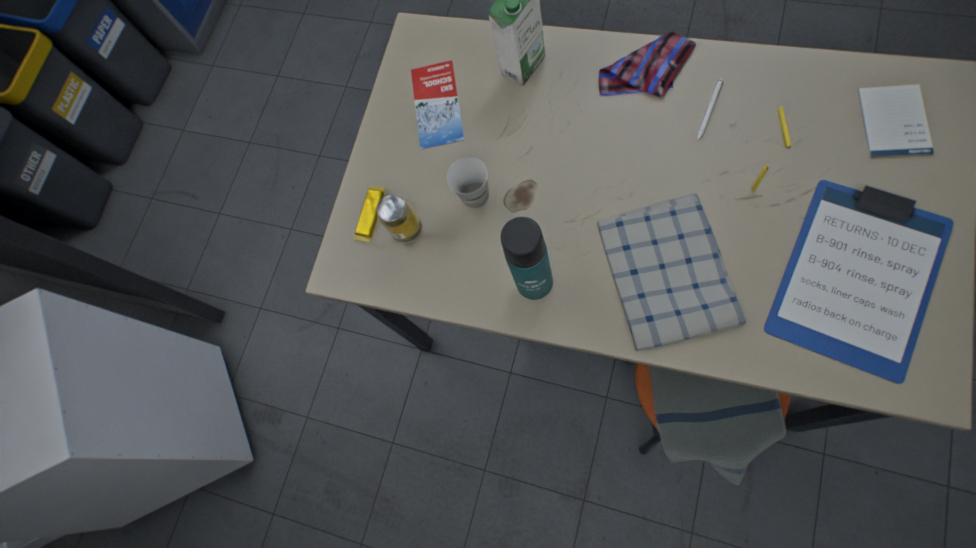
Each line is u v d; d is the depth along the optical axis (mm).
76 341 1364
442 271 1184
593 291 1123
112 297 2156
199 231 2183
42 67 1937
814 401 1686
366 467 1828
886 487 1596
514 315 1133
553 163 1217
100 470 1334
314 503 1820
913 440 1619
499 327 1131
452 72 1321
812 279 1062
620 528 1666
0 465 1212
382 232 1231
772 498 1630
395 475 1807
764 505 1628
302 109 2276
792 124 1161
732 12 2106
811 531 1592
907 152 1104
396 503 1782
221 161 2262
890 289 1037
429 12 2320
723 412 1287
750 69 1210
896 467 1606
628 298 1099
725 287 1072
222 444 1722
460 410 1835
